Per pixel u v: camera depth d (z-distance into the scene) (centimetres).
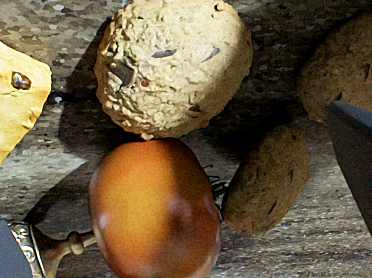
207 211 22.0
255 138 28.6
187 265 21.9
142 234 20.9
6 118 20.4
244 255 41.3
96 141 25.6
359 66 22.3
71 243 29.0
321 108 24.1
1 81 19.0
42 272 27.7
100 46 19.8
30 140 24.5
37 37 19.8
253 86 25.0
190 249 21.5
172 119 21.4
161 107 20.6
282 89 25.7
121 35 18.8
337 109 8.0
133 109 20.6
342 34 22.1
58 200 29.0
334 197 36.7
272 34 22.6
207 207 22.0
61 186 28.0
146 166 21.6
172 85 19.7
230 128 27.3
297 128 27.1
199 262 22.2
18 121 20.7
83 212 30.6
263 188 24.7
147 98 20.1
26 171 26.3
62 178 27.4
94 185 22.7
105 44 19.6
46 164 26.2
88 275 37.6
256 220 25.8
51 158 25.9
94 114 24.0
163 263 21.4
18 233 27.4
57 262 28.9
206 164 29.6
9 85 19.2
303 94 24.4
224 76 20.4
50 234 31.8
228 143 28.4
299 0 21.4
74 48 20.7
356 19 22.4
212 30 19.1
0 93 19.3
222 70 20.1
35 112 20.5
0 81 19.0
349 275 51.3
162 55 18.9
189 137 27.1
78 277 37.5
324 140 30.4
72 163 26.6
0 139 21.3
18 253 8.9
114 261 22.2
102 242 22.2
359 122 7.1
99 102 23.5
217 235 22.6
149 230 20.9
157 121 21.3
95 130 25.0
